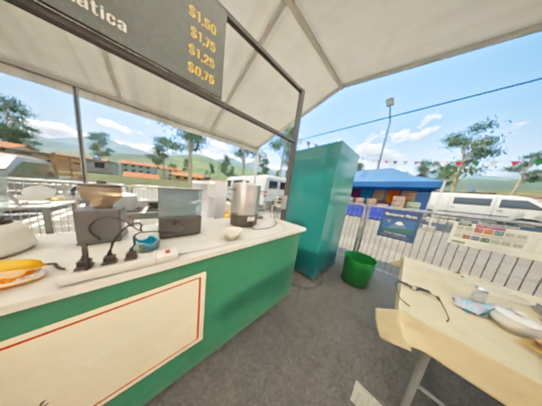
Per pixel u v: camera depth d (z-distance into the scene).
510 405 0.333
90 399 0.404
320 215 1.315
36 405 0.336
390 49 1.205
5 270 0.295
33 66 1.331
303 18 1.112
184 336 0.568
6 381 0.300
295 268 1.603
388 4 0.921
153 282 0.451
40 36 1.126
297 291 1.233
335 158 1.197
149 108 1.938
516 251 0.919
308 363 0.717
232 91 1.730
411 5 0.899
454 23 0.941
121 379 0.447
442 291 0.605
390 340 0.480
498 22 0.891
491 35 0.963
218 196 1.383
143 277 0.429
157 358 0.512
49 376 0.340
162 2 0.476
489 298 0.582
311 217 1.394
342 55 1.361
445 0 0.844
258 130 2.630
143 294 0.438
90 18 0.392
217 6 0.581
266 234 0.809
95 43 0.419
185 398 0.568
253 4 1.038
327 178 1.256
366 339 0.861
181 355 0.580
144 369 0.489
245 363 0.697
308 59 1.441
